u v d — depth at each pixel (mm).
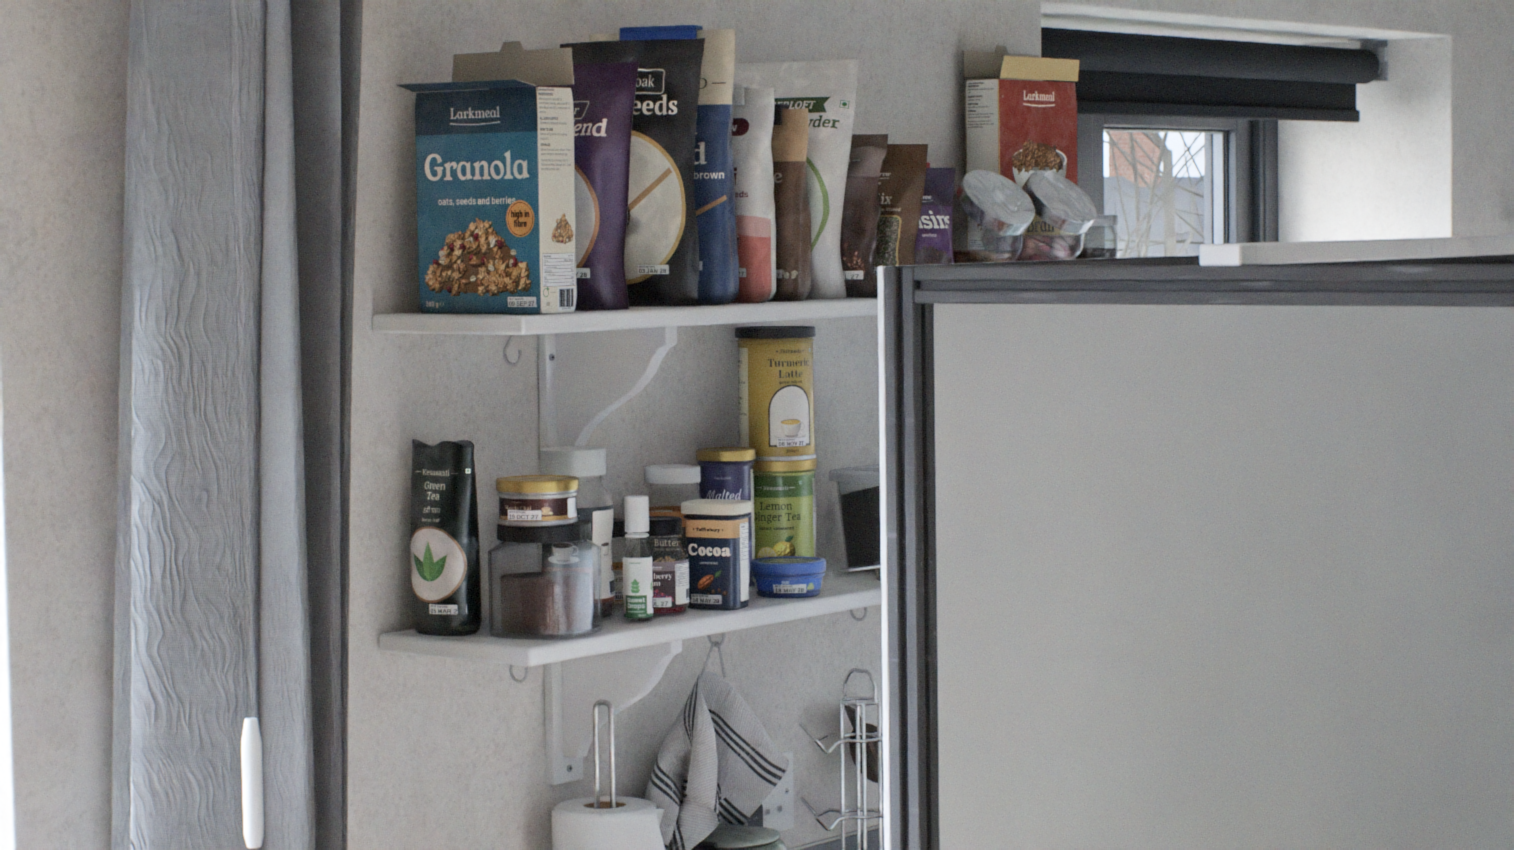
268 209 2788
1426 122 4989
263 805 2831
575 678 3325
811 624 3697
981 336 2747
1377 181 5047
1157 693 2997
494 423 3264
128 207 2809
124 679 2829
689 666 3523
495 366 3263
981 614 2759
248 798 2741
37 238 2795
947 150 3886
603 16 3380
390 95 3133
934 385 2640
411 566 3131
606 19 3384
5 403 2772
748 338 3492
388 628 3151
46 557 2812
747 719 3431
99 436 2856
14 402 2780
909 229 3521
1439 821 3481
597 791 3286
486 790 3270
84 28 2829
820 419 3699
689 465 3386
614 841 3237
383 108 3126
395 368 3149
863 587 3468
